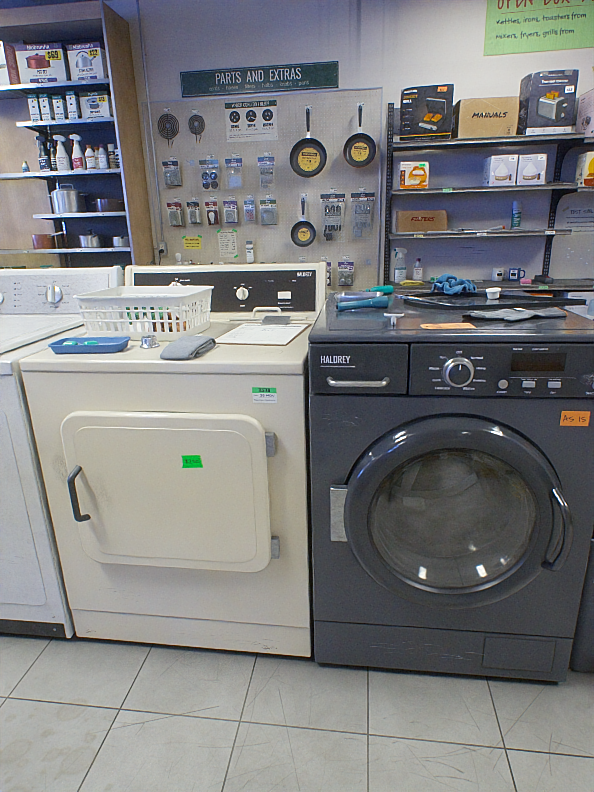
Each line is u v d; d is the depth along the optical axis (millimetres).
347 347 1145
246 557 1347
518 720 1293
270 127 3843
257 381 1220
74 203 3919
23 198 4179
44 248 4027
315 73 3705
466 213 3880
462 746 1233
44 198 4156
